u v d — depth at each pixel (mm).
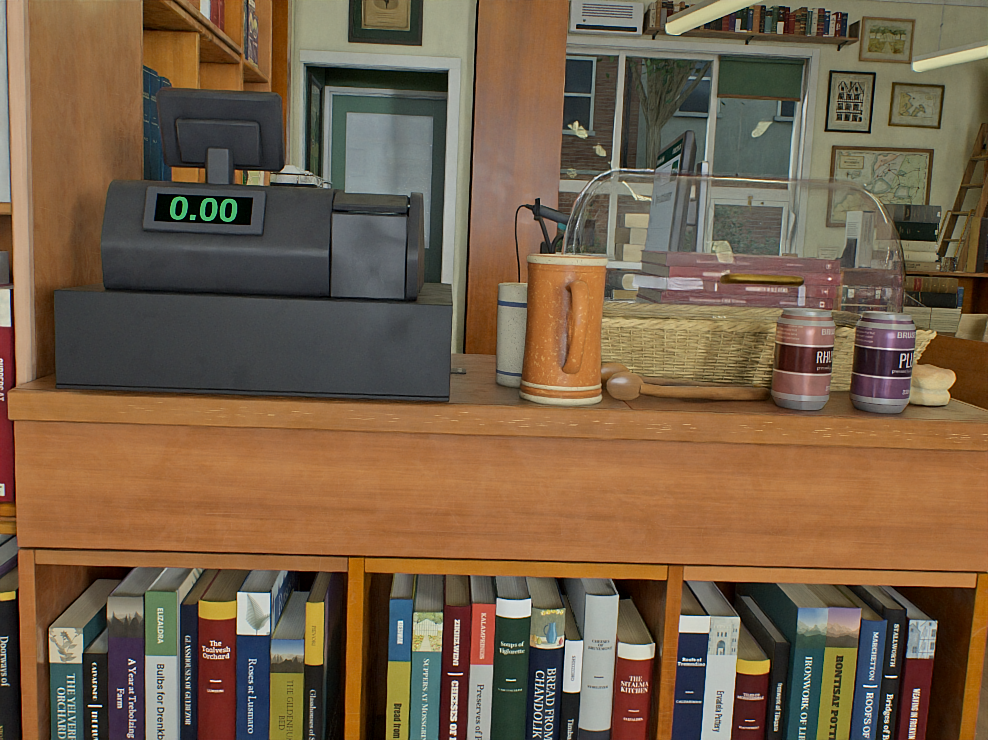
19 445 1077
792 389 1133
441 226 6734
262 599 1137
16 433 1075
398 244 1046
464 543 1115
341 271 1047
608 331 1249
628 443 1108
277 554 1114
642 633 1205
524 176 5394
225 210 1033
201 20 1827
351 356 1030
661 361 1271
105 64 1331
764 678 1188
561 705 1189
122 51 1397
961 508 1137
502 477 1107
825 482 1125
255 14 2507
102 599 1228
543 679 1174
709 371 1279
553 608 1175
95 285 1095
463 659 1158
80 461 1083
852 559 1139
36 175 1122
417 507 1107
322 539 1107
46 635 1140
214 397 1066
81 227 1265
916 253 5007
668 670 1150
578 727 1197
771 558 1135
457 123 5479
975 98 9288
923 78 9240
